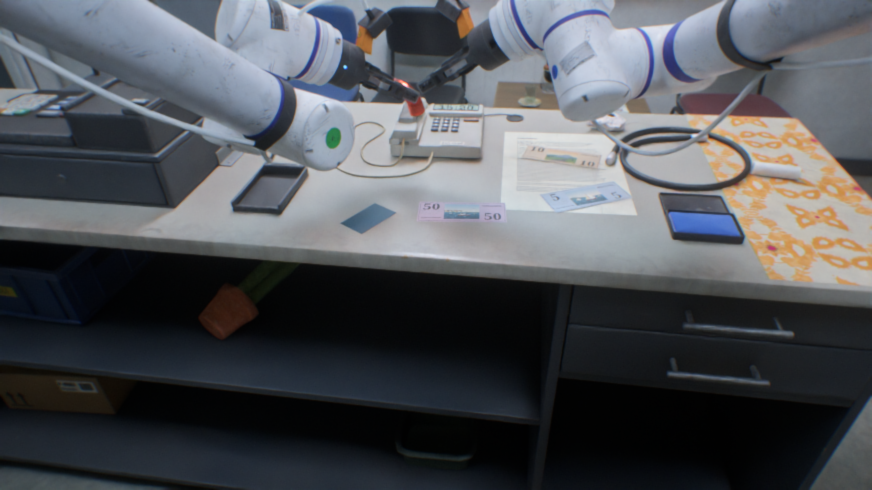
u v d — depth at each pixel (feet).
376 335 4.370
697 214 3.095
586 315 3.047
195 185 3.528
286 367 4.116
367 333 4.389
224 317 4.226
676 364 3.092
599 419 5.279
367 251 2.947
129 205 3.379
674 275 2.736
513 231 3.074
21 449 5.130
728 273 2.740
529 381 3.966
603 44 2.527
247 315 4.347
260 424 5.305
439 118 4.058
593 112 2.668
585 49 2.520
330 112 2.452
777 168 3.453
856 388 3.062
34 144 3.280
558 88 2.630
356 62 3.003
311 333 4.401
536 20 2.709
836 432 3.301
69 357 4.239
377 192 3.452
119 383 5.461
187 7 9.816
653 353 3.136
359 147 3.978
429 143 3.766
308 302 4.704
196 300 4.752
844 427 3.267
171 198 3.295
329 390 3.933
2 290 4.462
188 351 4.267
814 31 1.831
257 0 2.596
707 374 3.024
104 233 3.141
